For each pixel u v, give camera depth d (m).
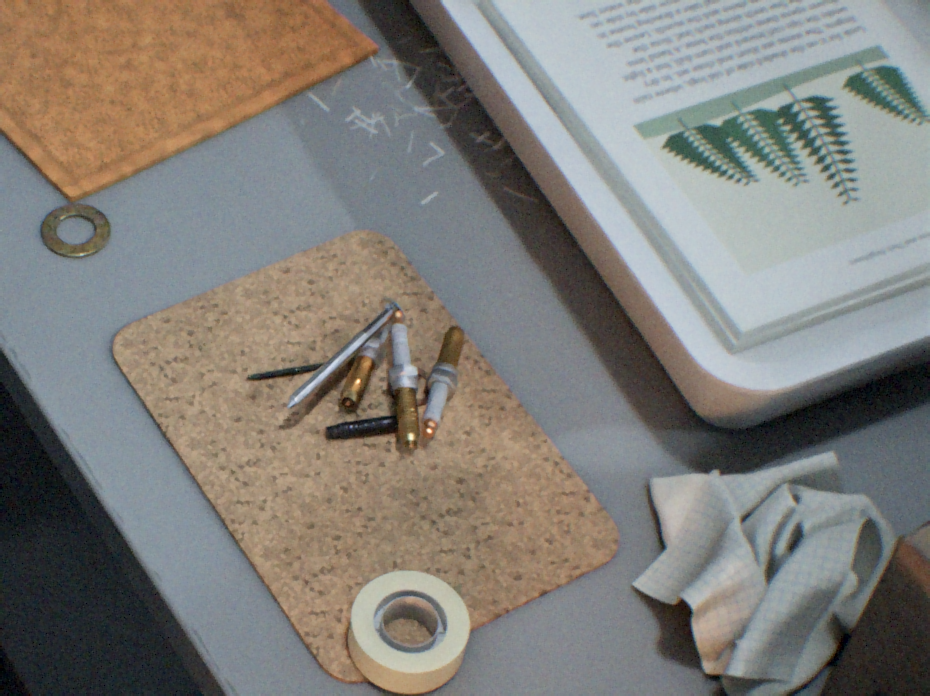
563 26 1.235
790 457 1.095
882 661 0.938
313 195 1.184
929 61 1.232
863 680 0.957
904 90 1.217
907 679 0.928
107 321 1.129
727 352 1.127
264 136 1.208
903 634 0.916
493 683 1.015
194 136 1.200
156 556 1.049
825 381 1.084
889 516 1.077
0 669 2.042
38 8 1.254
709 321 1.135
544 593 1.042
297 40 1.245
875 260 1.144
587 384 1.117
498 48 1.148
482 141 1.212
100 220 1.166
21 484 1.749
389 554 1.050
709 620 0.999
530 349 1.129
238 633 1.026
